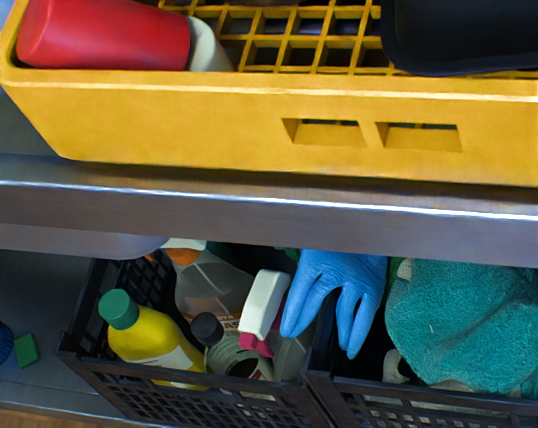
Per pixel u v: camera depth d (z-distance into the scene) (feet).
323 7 2.452
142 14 2.253
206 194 2.332
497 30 2.189
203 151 2.265
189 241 3.836
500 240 2.193
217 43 2.337
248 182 2.316
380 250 2.358
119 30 2.207
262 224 2.379
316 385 3.552
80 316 4.060
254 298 3.576
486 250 2.245
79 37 2.171
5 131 2.621
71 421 5.572
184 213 2.421
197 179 2.357
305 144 2.149
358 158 2.147
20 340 4.825
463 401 3.367
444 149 2.055
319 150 2.154
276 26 2.541
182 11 2.572
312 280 3.644
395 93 1.930
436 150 2.059
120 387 4.112
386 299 3.886
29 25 2.221
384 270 3.807
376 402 3.620
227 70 2.371
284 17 2.503
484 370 3.348
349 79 1.971
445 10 2.166
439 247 2.282
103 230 2.607
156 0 2.702
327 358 3.716
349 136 2.130
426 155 2.079
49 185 2.466
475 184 2.181
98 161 2.458
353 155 2.141
